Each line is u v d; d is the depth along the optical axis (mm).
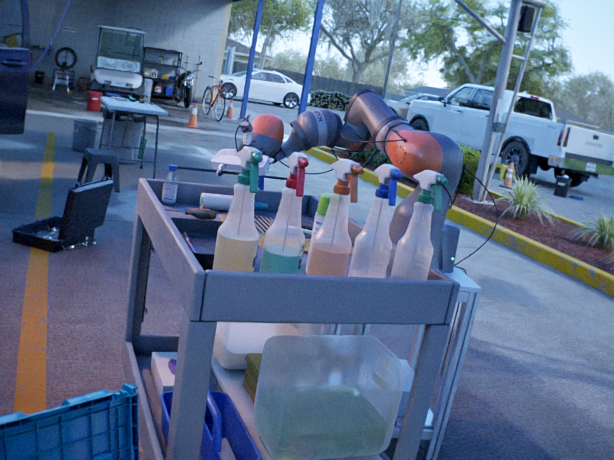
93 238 4033
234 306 1266
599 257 5946
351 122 2369
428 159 1975
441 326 1473
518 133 13251
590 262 5634
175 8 19369
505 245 6213
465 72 36161
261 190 2196
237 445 1662
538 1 7774
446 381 2072
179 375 1294
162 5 19200
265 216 2130
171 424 1343
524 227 6886
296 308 1319
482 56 38024
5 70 5120
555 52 31677
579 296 4751
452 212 7079
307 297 1321
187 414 1293
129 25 19004
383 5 40767
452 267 2118
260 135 2192
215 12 19854
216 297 1247
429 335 1469
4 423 1024
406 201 2093
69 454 1155
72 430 1155
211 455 1561
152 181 2046
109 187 3959
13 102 5269
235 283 1254
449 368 2065
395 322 1421
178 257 1373
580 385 3037
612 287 4930
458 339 2034
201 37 19913
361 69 45535
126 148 6937
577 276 5299
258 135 2190
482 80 37343
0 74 5096
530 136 12949
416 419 1525
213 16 19866
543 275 5235
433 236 2058
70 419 1146
